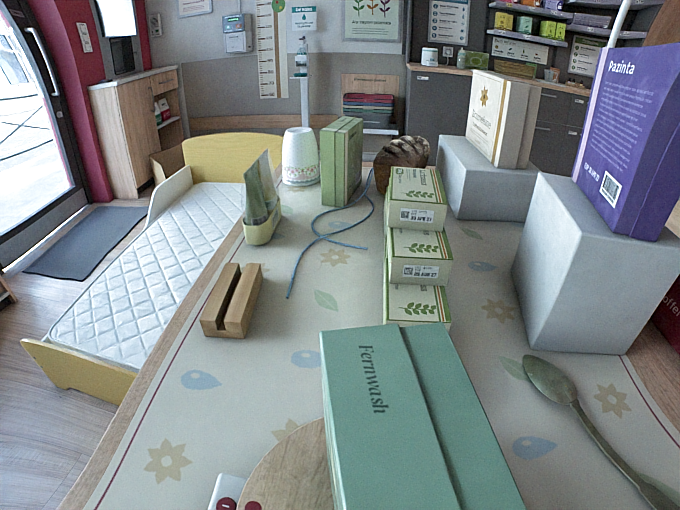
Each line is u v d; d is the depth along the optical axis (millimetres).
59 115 2016
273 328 407
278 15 2497
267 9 2472
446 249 353
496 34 2335
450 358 145
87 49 1956
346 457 107
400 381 134
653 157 234
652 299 298
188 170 2053
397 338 153
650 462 243
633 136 248
